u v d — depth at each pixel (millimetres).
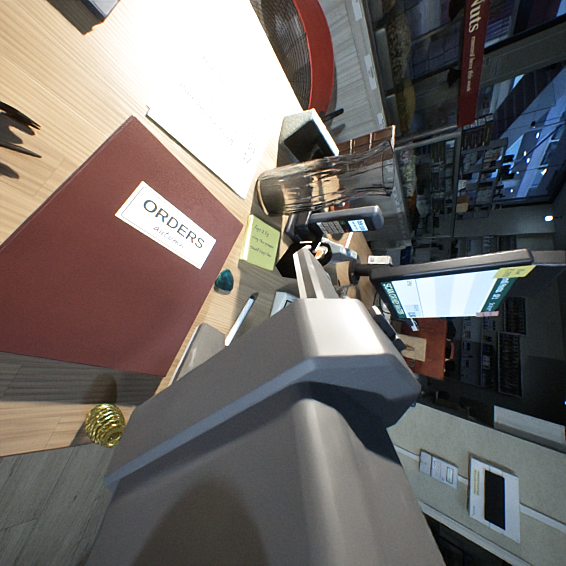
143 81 228
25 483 781
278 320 68
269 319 71
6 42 159
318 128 388
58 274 175
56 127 181
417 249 6348
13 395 171
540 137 8739
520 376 4468
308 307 66
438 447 1695
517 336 4801
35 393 180
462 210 2091
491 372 4819
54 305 174
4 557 752
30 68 168
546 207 5391
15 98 163
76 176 180
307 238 471
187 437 62
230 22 307
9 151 162
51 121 178
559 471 1372
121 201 206
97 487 949
